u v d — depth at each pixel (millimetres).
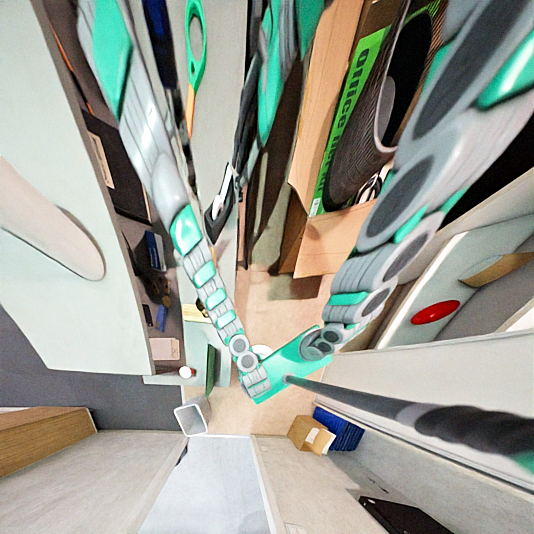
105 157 599
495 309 977
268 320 1396
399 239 300
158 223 649
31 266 433
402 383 936
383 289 356
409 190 283
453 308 955
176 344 804
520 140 905
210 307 432
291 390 1672
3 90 361
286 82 1043
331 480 1270
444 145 264
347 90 766
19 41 347
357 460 1556
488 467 734
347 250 930
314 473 1324
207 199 624
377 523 1016
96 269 408
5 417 1456
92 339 488
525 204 889
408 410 259
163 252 662
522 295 937
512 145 911
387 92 776
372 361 1095
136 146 312
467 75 256
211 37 557
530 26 239
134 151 315
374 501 1068
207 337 799
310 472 1331
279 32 401
